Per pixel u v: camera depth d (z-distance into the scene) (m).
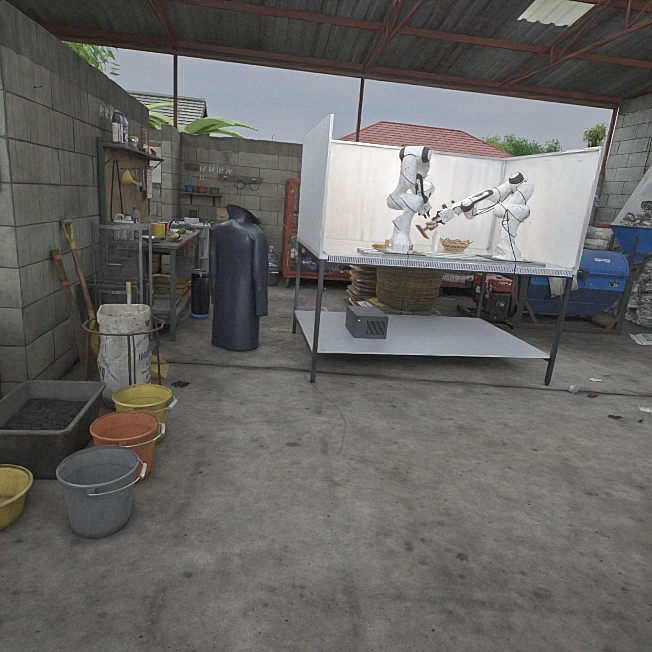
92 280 3.385
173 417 2.675
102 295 3.716
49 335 2.855
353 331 3.733
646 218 6.232
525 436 2.809
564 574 1.746
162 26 5.923
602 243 7.066
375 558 1.745
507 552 1.834
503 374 3.858
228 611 1.473
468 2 5.625
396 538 1.859
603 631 1.517
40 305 2.719
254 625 1.433
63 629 1.369
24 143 2.452
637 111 7.418
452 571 1.714
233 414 2.772
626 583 1.728
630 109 7.562
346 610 1.513
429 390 3.388
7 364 2.578
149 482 2.075
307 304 5.765
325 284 7.205
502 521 2.016
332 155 4.167
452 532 1.921
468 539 1.888
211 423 2.643
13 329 2.532
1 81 2.226
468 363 4.060
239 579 1.598
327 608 1.515
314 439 2.565
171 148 6.473
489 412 3.103
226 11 6.080
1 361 2.569
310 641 1.397
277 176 7.394
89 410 2.260
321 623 1.459
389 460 2.419
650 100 7.179
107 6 6.115
